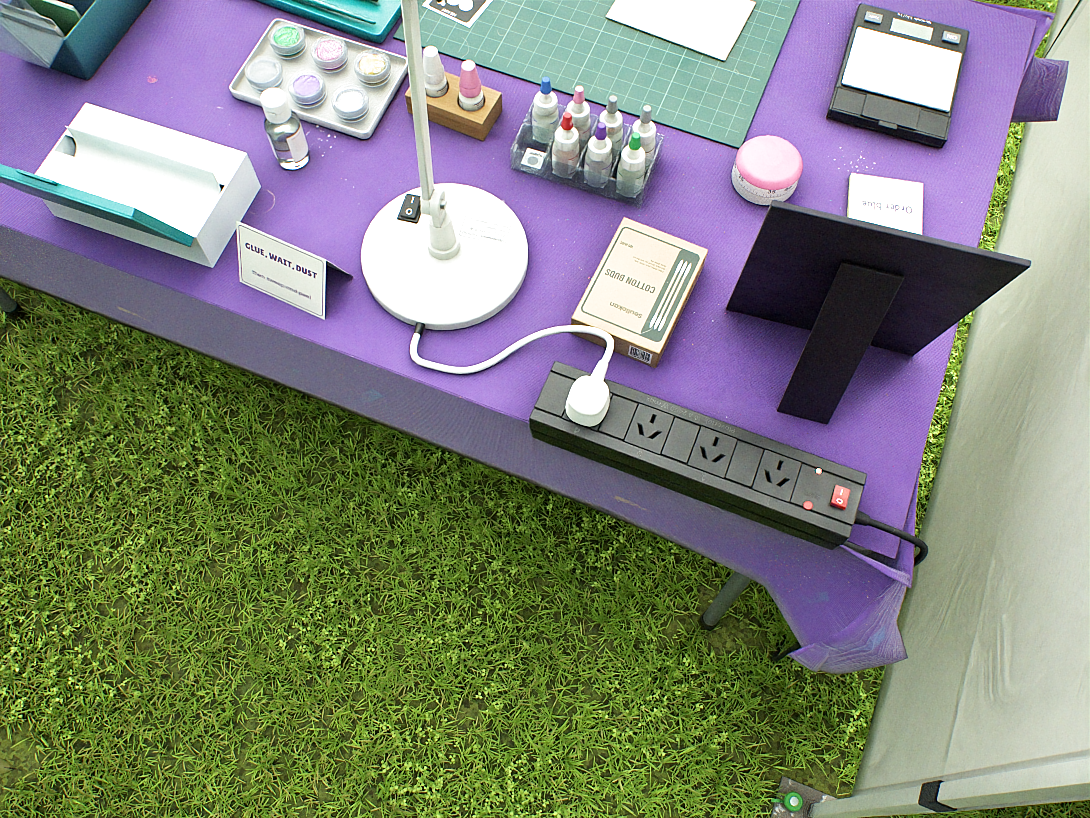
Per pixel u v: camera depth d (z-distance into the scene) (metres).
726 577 1.628
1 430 1.726
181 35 1.128
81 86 1.096
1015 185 1.811
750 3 1.151
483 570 1.633
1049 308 1.341
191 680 1.546
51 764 1.501
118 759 1.489
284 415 1.744
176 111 1.083
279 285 0.973
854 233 0.729
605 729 1.525
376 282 0.974
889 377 0.959
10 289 1.843
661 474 0.881
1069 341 1.219
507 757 1.505
